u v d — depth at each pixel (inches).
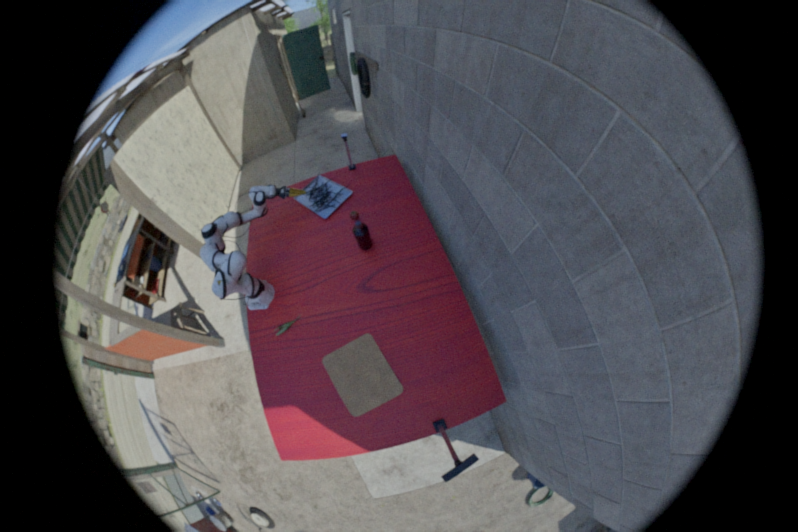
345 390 34.07
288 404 31.94
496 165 24.15
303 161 107.63
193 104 48.66
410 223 50.11
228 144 93.24
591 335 16.01
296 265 45.15
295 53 110.29
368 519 35.62
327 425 30.80
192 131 53.75
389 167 59.05
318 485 41.73
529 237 23.10
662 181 5.92
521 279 27.22
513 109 16.95
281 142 115.08
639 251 9.47
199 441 38.65
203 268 77.07
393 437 30.41
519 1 6.61
